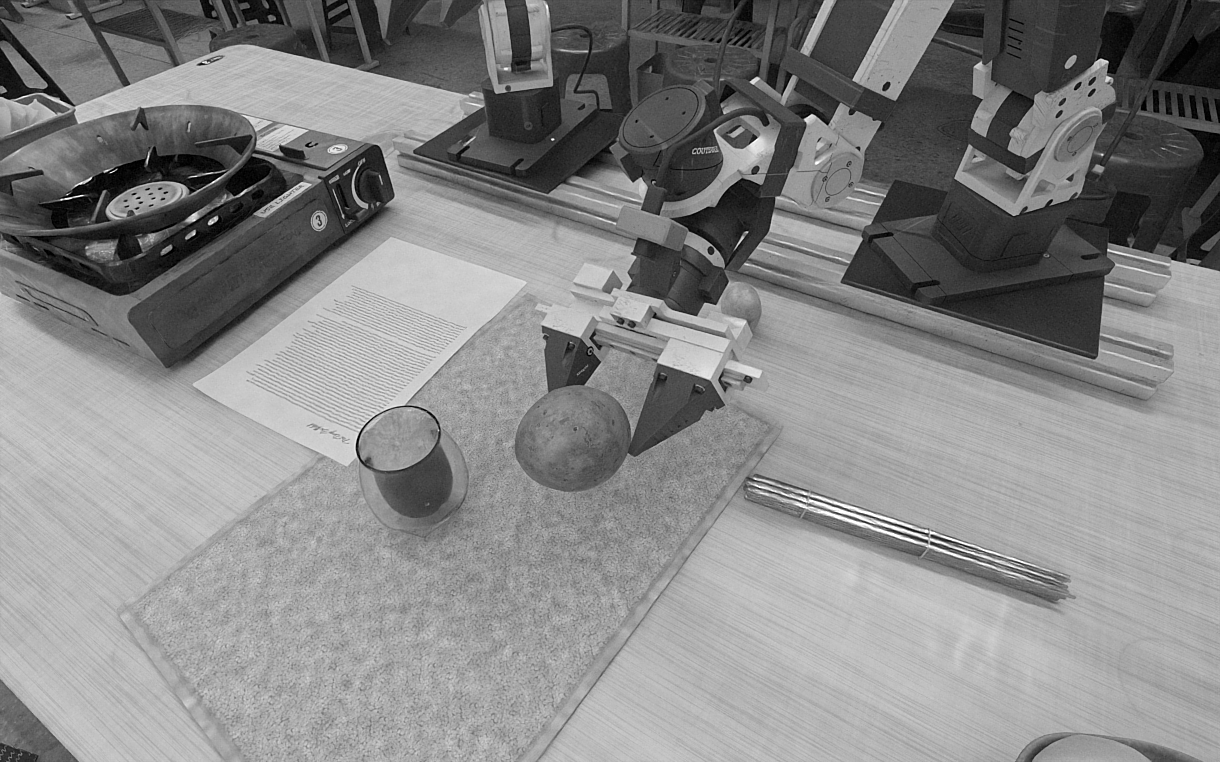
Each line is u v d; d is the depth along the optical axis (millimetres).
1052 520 489
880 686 411
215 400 608
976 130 557
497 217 815
